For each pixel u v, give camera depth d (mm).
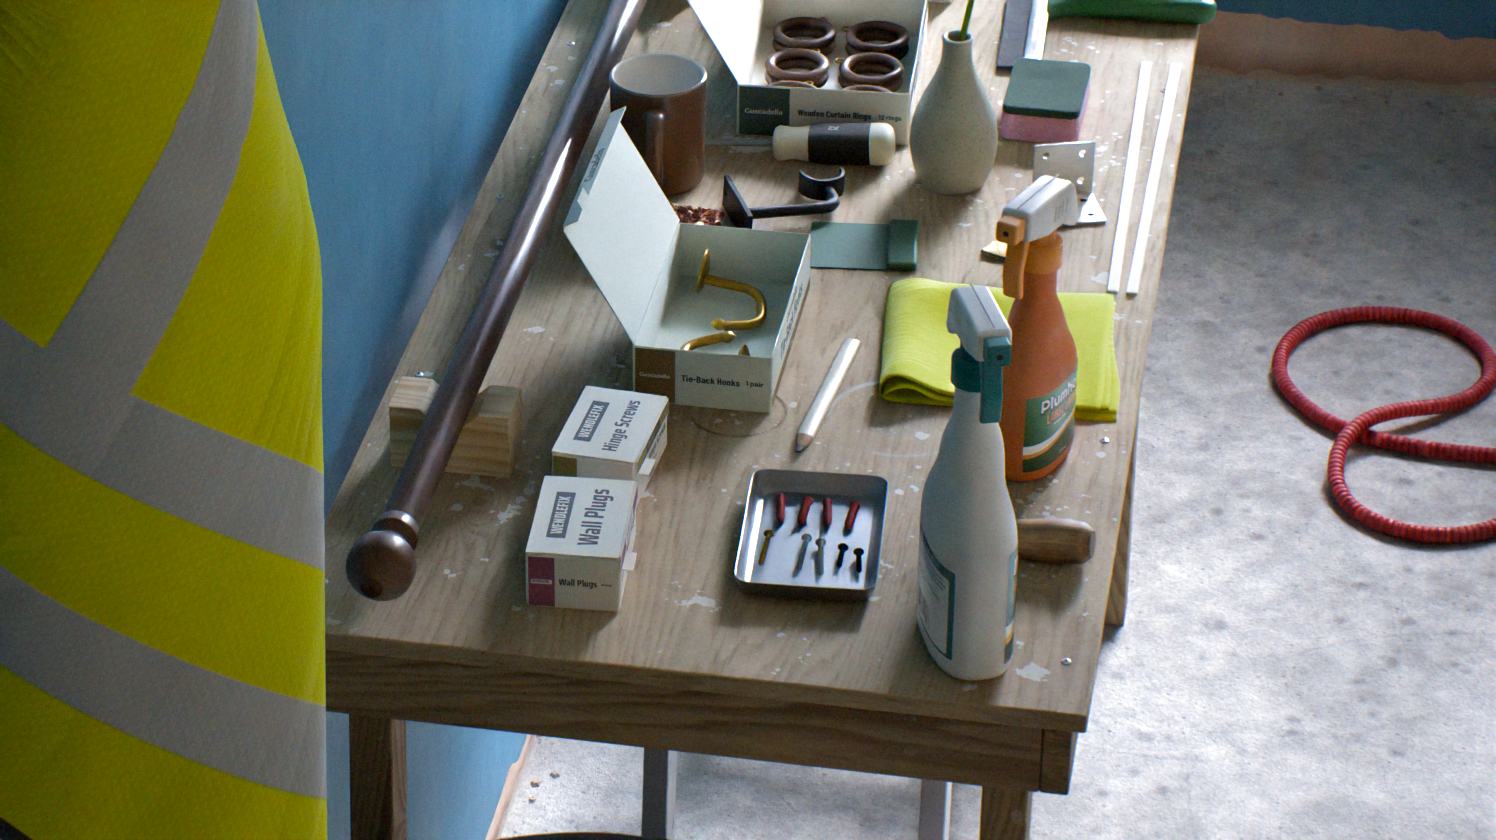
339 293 3060
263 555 2158
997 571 2710
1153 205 3328
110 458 2091
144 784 2174
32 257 2049
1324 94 5209
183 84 2036
